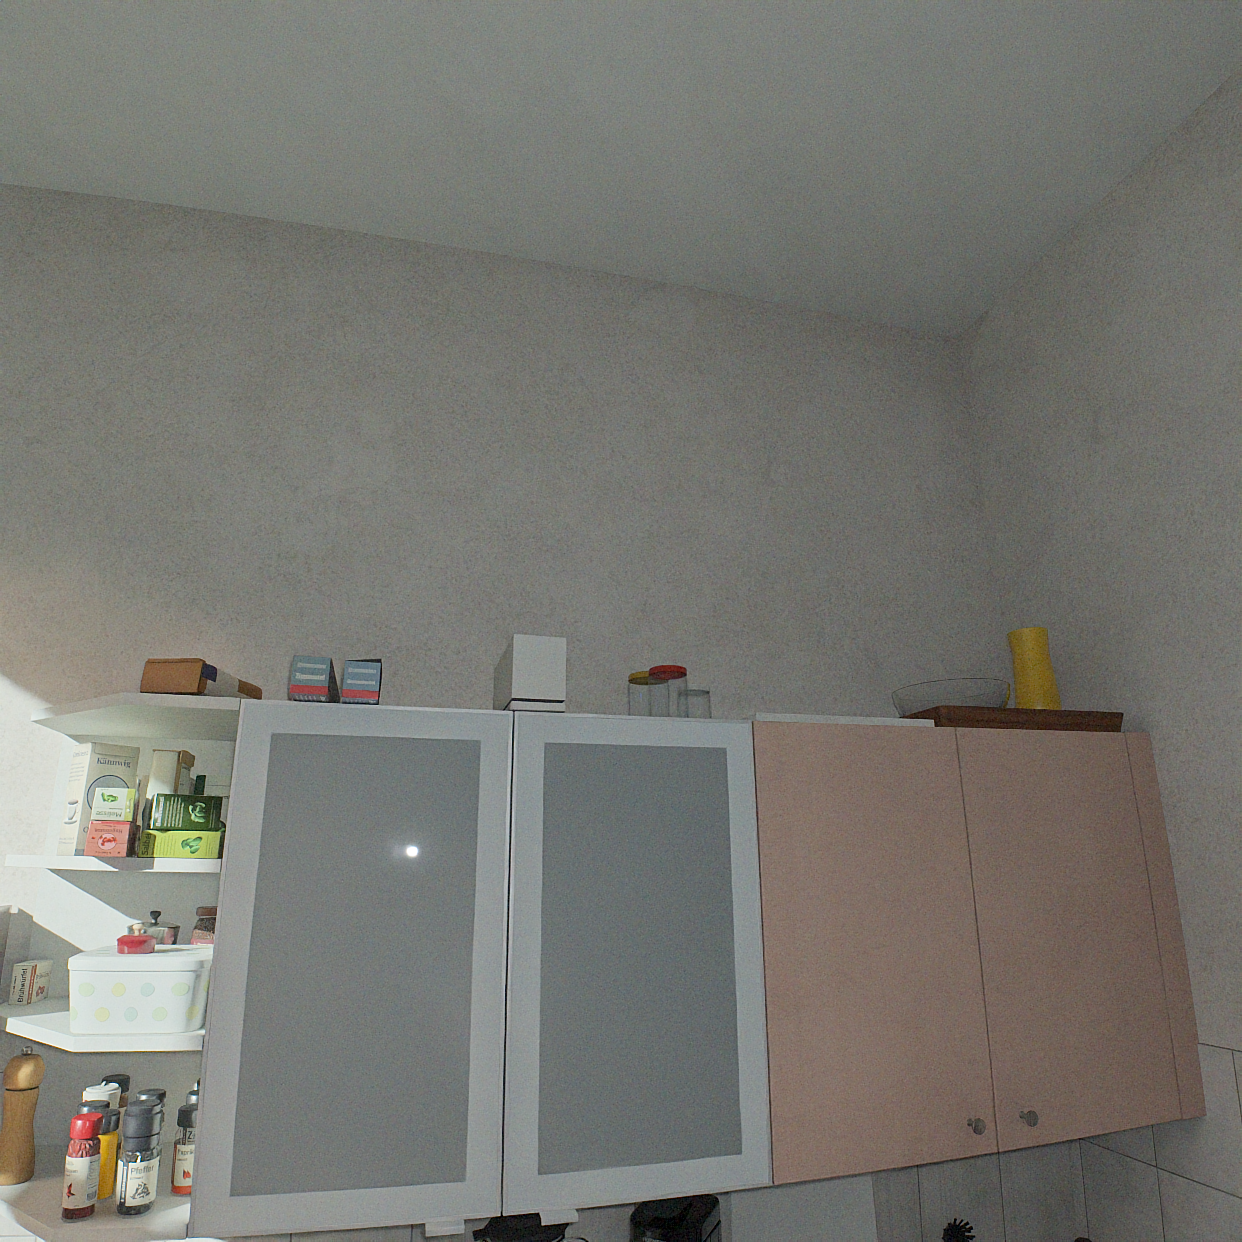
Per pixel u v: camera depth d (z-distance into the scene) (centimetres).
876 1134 118.9
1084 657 171.9
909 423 208.7
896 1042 123.8
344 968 107.6
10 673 139.0
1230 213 141.9
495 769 120.5
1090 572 171.8
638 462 184.3
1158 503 155.7
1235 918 133.6
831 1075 119.8
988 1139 123.0
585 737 125.4
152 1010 101.3
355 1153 101.5
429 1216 101.5
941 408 213.2
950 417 213.1
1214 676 141.6
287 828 110.8
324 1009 105.5
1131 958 138.9
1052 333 186.5
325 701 116.8
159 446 157.5
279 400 166.6
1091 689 169.4
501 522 171.5
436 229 183.1
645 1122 111.5
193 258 170.9
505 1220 126.1
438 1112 105.4
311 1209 98.3
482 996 111.0
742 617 179.7
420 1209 101.4
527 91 149.0
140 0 128.7
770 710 174.9
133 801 105.7
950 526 202.3
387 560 162.8
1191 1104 133.7
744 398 197.2
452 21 135.2
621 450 184.1
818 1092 118.6
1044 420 187.9
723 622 178.1
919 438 208.1
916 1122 121.0
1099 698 167.1
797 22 135.7
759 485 190.9
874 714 181.2
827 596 186.9
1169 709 150.3
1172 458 153.0
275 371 168.3
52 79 141.8
